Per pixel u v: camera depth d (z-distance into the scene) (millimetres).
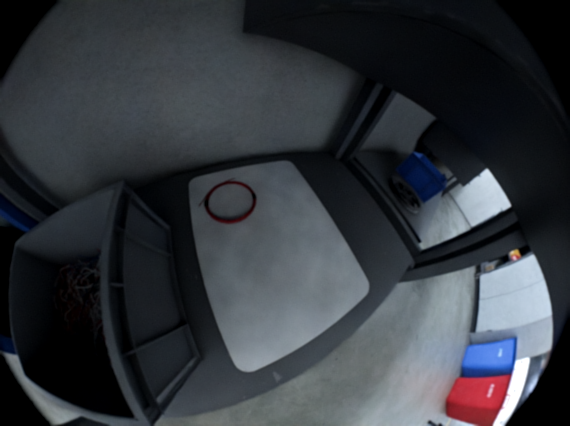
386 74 141
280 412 193
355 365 297
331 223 360
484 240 143
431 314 416
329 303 249
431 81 61
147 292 131
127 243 124
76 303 99
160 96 186
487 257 125
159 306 142
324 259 302
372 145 750
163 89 178
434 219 896
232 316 207
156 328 113
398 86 170
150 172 321
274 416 182
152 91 168
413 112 560
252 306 224
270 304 232
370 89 302
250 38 162
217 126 323
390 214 506
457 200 1475
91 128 128
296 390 243
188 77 185
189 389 115
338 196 430
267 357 177
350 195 448
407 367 273
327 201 407
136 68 112
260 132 404
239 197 347
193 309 200
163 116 226
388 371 274
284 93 313
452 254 232
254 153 472
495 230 133
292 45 197
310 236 327
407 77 96
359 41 72
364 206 435
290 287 256
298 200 380
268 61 221
